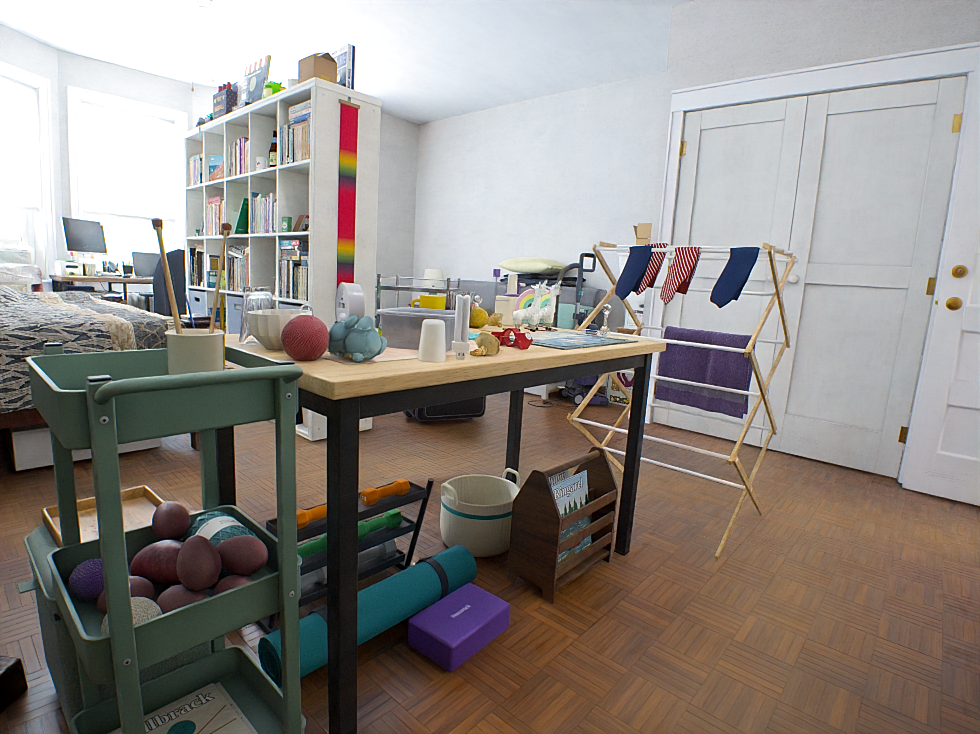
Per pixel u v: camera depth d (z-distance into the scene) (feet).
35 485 6.561
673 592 5.161
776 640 4.478
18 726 3.111
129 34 13.061
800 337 9.629
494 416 11.530
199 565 2.367
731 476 8.581
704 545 6.168
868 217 8.746
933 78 7.923
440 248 20.154
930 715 3.645
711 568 5.651
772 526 6.767
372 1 11.105
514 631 4.453
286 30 12.664
